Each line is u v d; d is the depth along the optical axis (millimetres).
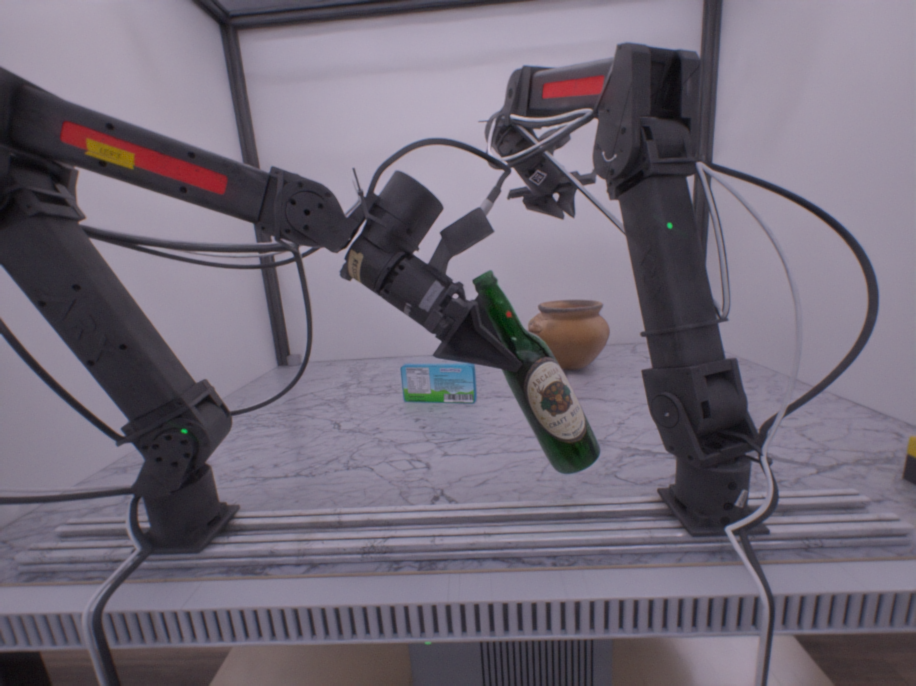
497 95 1007
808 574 340
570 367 905
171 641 363
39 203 321
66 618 359
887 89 575
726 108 931
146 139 325
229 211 349
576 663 607
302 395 883
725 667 757
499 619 342
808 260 728
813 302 723
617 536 368
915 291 555
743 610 332
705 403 356
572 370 925
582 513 407
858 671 940
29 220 318
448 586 353
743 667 755
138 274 694
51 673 1071
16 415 499
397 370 1025
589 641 597
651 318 392
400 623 346
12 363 498
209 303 874
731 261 946
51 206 334
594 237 1073
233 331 954
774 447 537
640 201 385
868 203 613
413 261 388
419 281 380
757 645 793
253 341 1037
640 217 388
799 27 718
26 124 306
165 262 756
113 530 433
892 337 589
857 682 918
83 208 602
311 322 481
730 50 905
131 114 699
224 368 912
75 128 314
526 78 534
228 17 965
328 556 385
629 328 1122
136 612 353
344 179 1064
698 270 376
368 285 394
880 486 442
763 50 806
